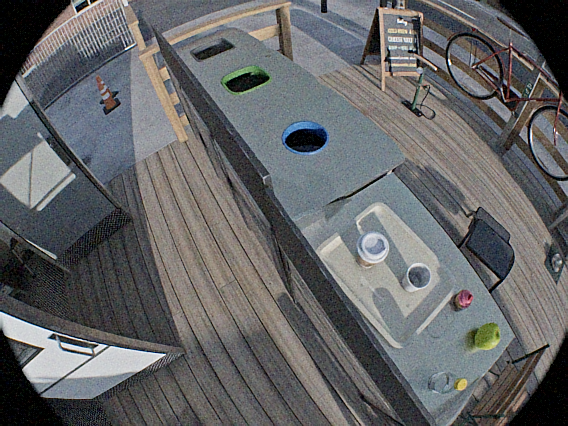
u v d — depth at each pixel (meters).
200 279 1.850
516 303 1.503
